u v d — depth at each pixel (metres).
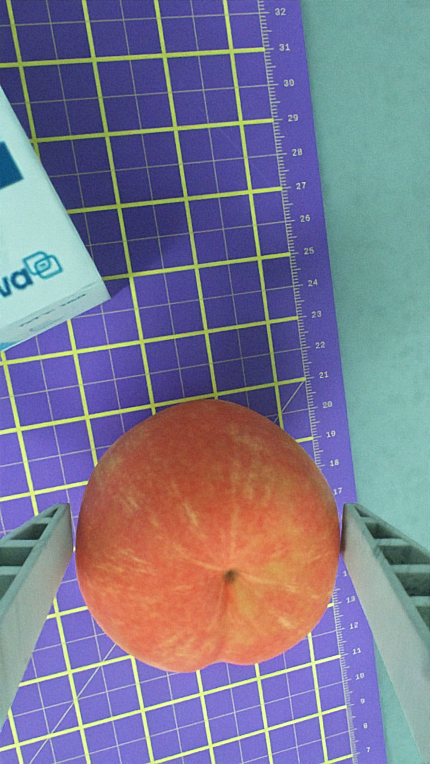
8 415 0.186
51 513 0.146
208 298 0.195
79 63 0.177
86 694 0.204
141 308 0.191
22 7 0.172
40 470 0.190
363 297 0.210
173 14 0.181
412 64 0.203
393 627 0.112
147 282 0.190
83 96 0.179
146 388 0.194
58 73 0.176
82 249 0.119
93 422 0.192
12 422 0.187
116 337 0.190
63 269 0.118
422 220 0.211
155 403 0.196
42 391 0.187
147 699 0.209
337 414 0.210
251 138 0.191
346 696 0.227
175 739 0.213
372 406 0.217
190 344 0.196
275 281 0.199
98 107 0.180
